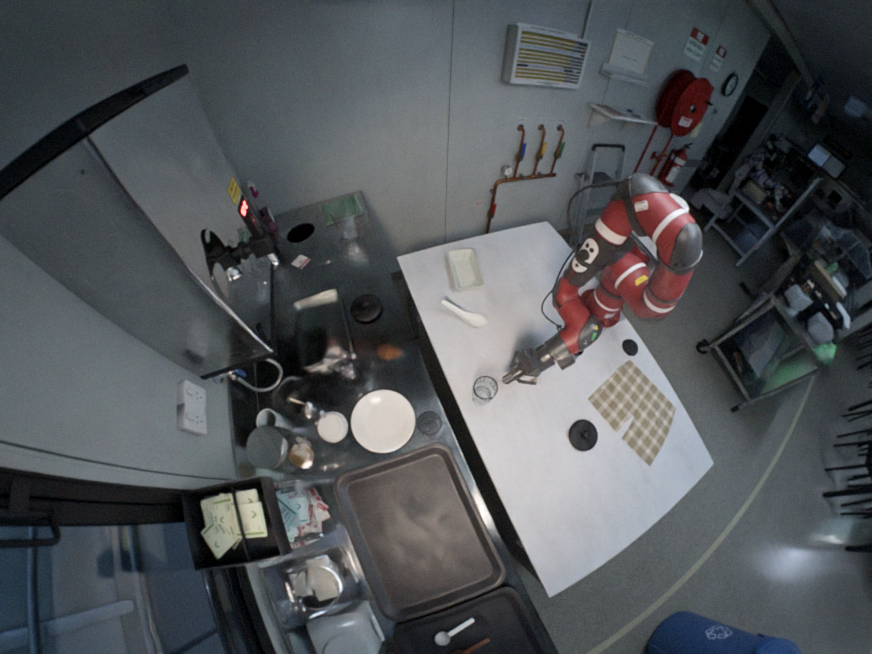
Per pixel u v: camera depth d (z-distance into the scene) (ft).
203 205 1.288
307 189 4.235
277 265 3.566
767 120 6.526
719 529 3.745
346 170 4.280
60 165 0.385
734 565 3.165
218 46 1.861
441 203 5.755
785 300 3.840
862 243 3.345
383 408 2.611
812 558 2.580
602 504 2.430
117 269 0.815
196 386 1.587
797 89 7.244
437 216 6.020
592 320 2.482
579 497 2.491
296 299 3.279
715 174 12.629
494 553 1.870
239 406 2.161
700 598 2.922
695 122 5.056
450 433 2.531
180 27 1.427
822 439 4.465
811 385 5.611
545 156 5.609
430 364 6.021
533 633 1.426
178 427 1.301
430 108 3.908
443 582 1.754
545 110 4.577
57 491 0.375
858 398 5.069
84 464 0.552
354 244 3.829
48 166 0.352
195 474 1.281
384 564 1.817
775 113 6.035
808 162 12.364
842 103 4.173
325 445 2.382
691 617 2.489
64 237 0.543
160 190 0.867
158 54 1.259
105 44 0.654
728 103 5.386
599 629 2.941
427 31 2.805
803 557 2.696
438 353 3.392
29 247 0.437
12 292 0.375
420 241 6.457
